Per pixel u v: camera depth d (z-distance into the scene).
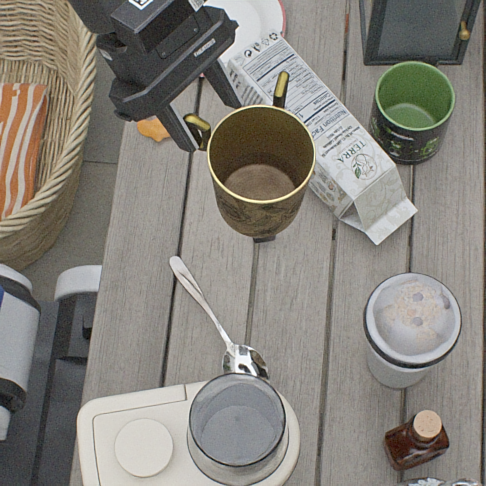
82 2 0.842
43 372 1.810
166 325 1.236
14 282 1.372
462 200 1.295
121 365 1.217
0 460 1.751
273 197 1.037
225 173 1.035
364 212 1.235
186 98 1.353
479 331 1.230
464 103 1.348
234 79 1.259
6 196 2.099
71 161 1.852
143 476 0.891
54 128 2.178
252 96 1.250
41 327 1.842
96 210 2.116
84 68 1.921
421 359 1.124
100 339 1.229
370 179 1.226
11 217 1.807
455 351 1.221
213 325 1.235
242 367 1.214
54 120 2.186
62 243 2.089
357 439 1.182
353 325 1.234
